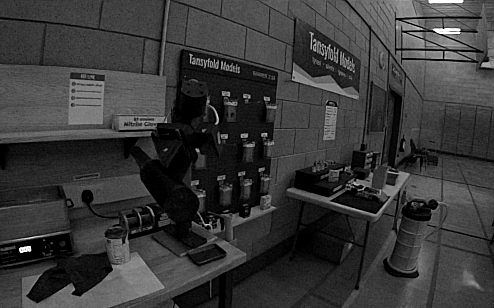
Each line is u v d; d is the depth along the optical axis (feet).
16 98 2.221
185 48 3.989
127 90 3.320
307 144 7.477
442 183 16.659
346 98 9.380
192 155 1.751
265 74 5.440
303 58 6.637
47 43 2.430
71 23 2.599
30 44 2.271
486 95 30.250
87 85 2.879
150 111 3.648
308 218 8.377
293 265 6.827
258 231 6.286
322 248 7.220
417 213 5.874
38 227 1.861
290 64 6.262
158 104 3.730
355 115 10.418
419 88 31.454
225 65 4.567
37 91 2.406
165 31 3.589
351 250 7.654
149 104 3.617
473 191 14.389
